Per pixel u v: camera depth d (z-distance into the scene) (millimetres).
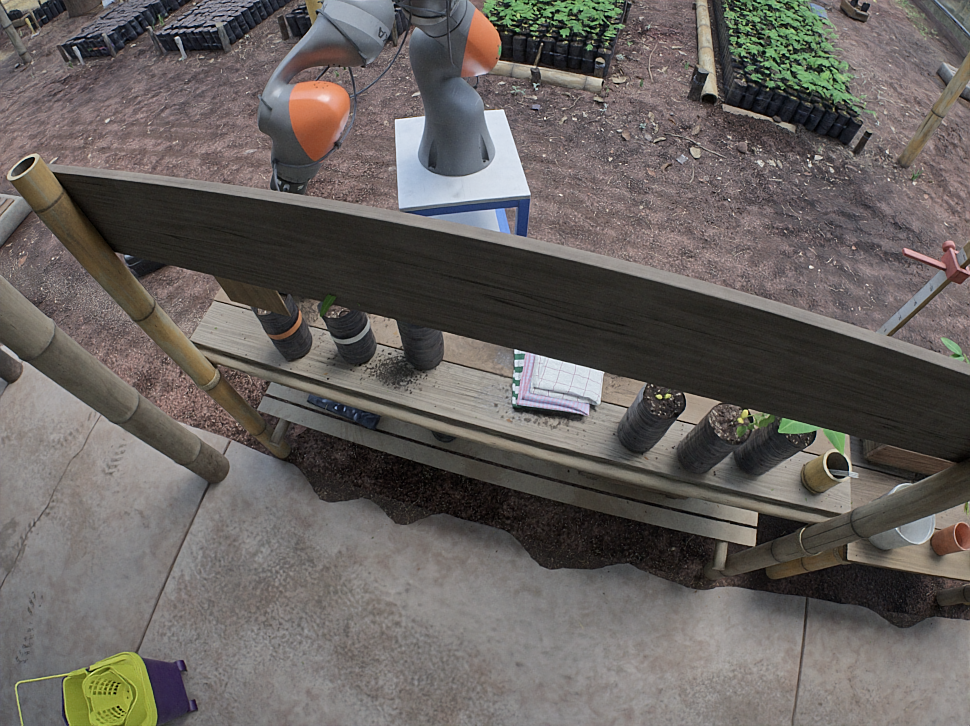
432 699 1222
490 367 1061
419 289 603
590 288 513
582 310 549
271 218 557
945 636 1237
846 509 898
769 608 1340
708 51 2981
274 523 1465
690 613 1344
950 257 672
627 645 1302
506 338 644
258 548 1422
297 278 661
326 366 1056
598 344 596
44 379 1699
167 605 1307
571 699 1226
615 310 532
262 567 1393
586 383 1011
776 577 1358
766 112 2708
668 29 3304
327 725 1169
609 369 638
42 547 1354
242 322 1113
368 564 1415
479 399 1023
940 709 1113
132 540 1402
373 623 1326
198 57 3089
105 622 1255
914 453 1004
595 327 569
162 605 1305
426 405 1014
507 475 1367
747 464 914
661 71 2917
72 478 1494
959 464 552
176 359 985
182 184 549
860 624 1291
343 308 970
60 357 833
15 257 2071
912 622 1280
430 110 1262
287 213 541
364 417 1424
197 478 1527
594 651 1295
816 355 488
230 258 664
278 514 1481
